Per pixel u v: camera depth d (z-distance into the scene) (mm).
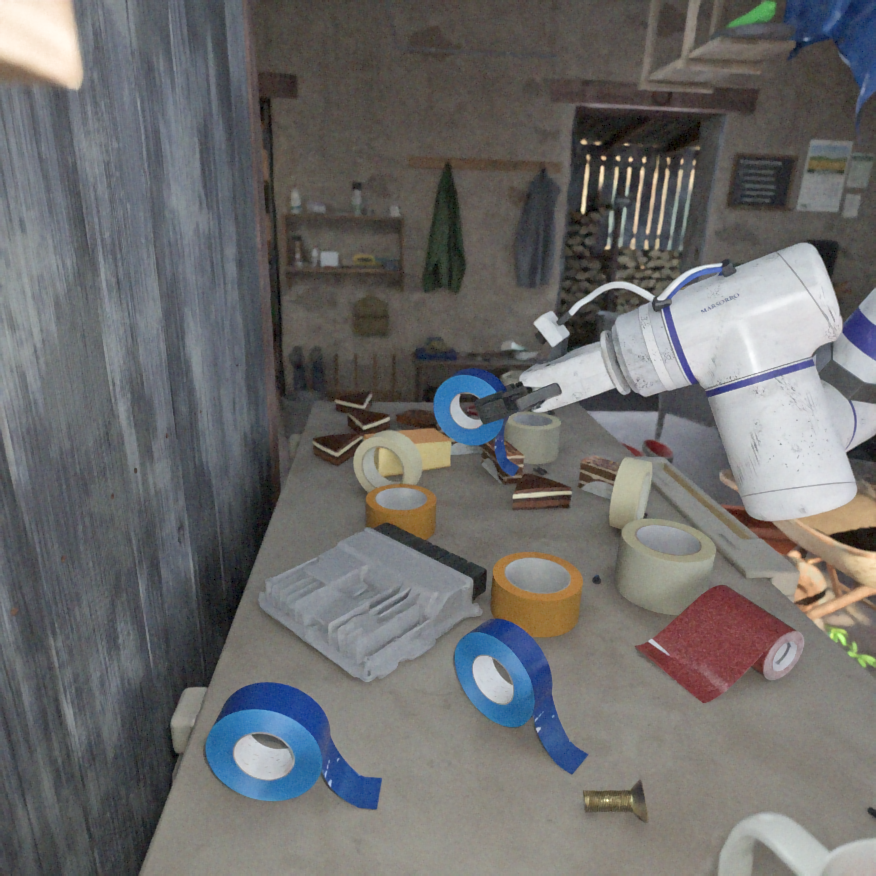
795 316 557
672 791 522
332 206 3950
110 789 590
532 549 905
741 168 4059
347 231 4006
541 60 3771
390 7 3611
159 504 721
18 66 106
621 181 7234
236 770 492
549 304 4272
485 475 1166
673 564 739
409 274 4123
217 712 590
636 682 646
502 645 557
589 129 6730
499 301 4238
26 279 448
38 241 464
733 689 641
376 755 548
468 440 782
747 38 2122
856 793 526
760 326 571
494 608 742
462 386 756
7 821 429
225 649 676
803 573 1925
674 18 3756
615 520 936
